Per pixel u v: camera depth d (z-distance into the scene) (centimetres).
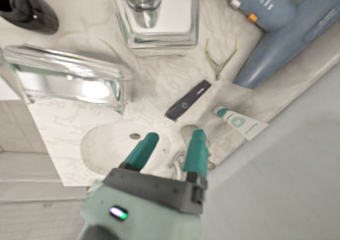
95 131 40.7
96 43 19.0
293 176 19.0
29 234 116.1
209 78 25.8
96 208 8.3
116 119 29.8
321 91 18.7
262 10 16.1
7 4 14.6
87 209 8.5
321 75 18.8
